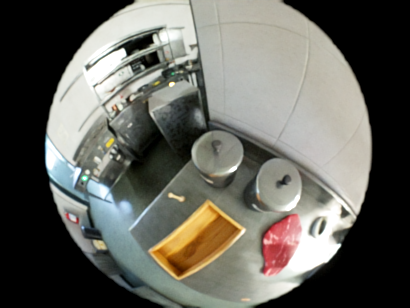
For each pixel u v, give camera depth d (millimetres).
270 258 153
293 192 165
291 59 98
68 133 392
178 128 1031
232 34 124
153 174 1348
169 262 183
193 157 251
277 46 95
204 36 157
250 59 159
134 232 253
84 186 554
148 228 272
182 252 215
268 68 150
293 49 76
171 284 347
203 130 1240
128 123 1051
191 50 1577
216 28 124
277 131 255
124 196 1155
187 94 807
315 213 200
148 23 507
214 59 209
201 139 277
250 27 89
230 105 308
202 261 185
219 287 105
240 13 62
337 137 102
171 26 846
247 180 354
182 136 1139
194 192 352
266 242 201
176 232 231
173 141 1122
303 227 191
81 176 512
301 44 53
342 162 102
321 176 198
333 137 114
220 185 309
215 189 351
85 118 675
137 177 1337
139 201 1118
